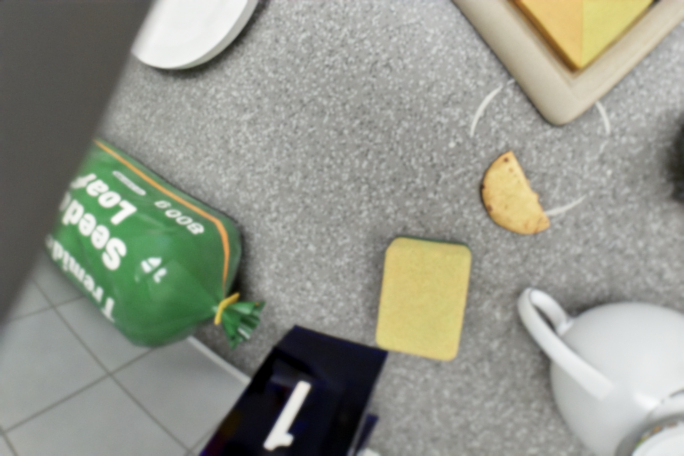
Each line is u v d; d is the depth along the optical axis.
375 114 0.301
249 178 0.329
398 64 0.304
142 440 0.172
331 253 0.281
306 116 0.324
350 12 0.334
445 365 0.216
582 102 0.222
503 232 0.235
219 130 0.356
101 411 0.182
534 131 0.247
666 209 0.190
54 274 0.309
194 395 0.231
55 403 0.172
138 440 0.170
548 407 0.174
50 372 0.196
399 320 0.219
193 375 0.254
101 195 0.272
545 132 0.244
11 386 0.167
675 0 0.216
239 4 0.347
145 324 0.203
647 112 0.215
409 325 0.215
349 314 0.258
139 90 0.415
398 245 0.239
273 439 0.157
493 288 0.224
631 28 0.223
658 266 0.179
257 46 0.363
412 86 0.295
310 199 0.302
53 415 0.162
